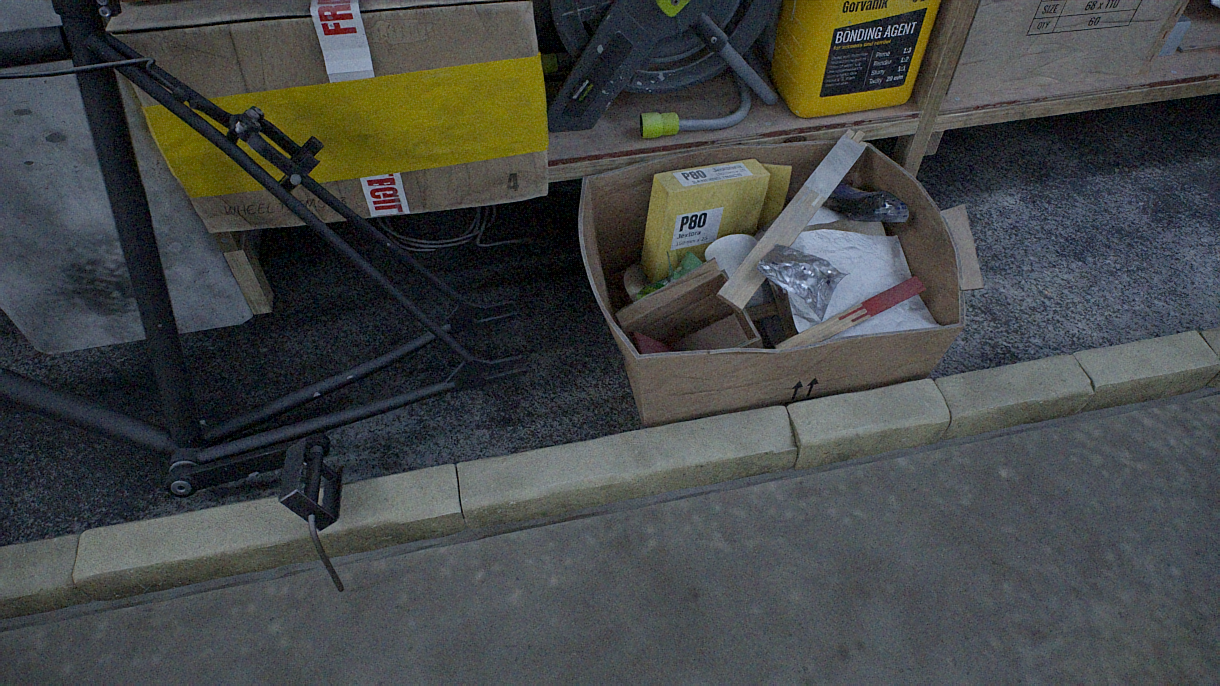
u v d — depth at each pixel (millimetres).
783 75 1167
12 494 994
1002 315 1197
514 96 920
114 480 1008
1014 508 1013
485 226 1302
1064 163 1443
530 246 1295
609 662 886
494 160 985
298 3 821
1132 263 1272
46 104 883
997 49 1159
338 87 875
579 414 1076
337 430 1058
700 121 1125
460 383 948
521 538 984
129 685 869
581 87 1089
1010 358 1142
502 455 1033
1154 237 1313
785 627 912
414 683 871
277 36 827
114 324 1129
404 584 945
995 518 1003
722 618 919
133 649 894
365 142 931
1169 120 1533
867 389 1080
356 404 1086
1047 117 1539
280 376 1118
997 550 975
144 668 881
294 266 1263
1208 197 1381
